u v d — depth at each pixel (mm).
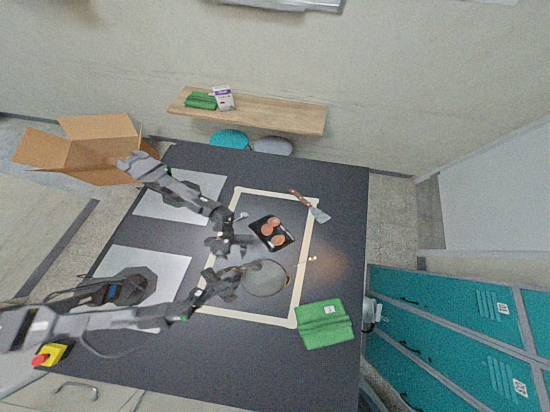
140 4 787
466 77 849
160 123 1630
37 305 338
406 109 1068
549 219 837
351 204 912
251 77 1036
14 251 1168
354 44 797
